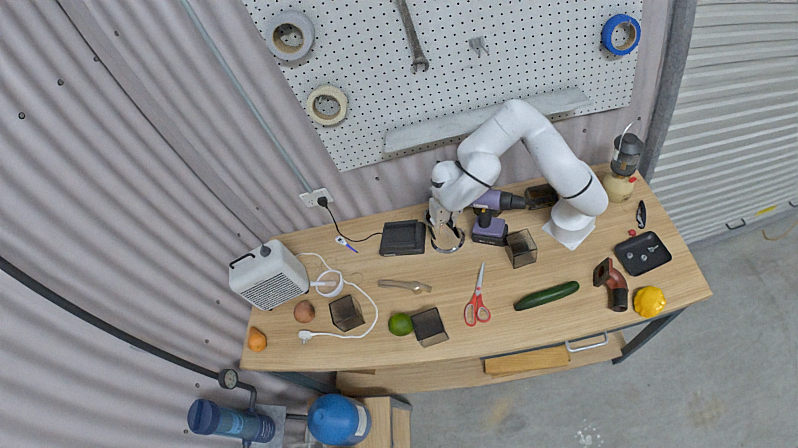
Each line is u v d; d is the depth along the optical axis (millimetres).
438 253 1039
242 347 1053
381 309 971
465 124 843
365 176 1114
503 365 1285
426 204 1197
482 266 947
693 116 814
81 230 594
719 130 850
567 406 1249
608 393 1208
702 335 1157
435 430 1388
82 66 622
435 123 889
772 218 1246
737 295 1170
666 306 663
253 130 970
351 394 1481
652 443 970
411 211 1199
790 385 756
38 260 464
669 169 1006
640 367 1217
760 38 554
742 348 1007
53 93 538
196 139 985
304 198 1169
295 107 904
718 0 517
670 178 1043
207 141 977
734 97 740
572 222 847
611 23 624
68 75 579
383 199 1220
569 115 878
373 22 693
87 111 631
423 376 1440
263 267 948
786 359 838
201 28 673
